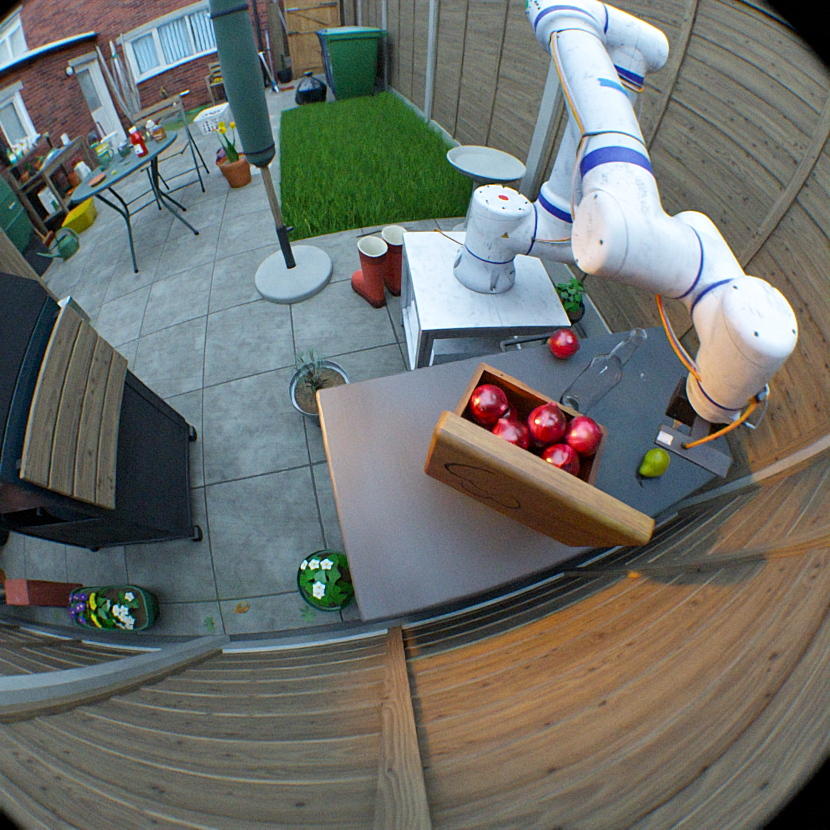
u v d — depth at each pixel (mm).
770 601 179
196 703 412
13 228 1410
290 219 1825
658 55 239
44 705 190
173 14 1903
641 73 302
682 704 142
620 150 249
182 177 2395
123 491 746
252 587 1081
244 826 110
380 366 1453
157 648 829
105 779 110
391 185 2074
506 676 391
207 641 870
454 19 1314
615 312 1298
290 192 1942
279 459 1284
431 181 2059
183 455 1157
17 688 168
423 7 1518
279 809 146
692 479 668
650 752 113
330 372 1241
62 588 870
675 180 719
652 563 582
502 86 1356
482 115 1704
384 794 159
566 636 461
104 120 2981
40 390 456
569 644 421
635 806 67
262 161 1028
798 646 84
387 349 1488
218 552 1128
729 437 798
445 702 361
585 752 156
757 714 65
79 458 553
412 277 997
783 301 169
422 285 982
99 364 675
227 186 2197
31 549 1037
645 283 294
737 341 208
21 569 979
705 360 281
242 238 1858
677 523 878
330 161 2186
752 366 205
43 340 497
